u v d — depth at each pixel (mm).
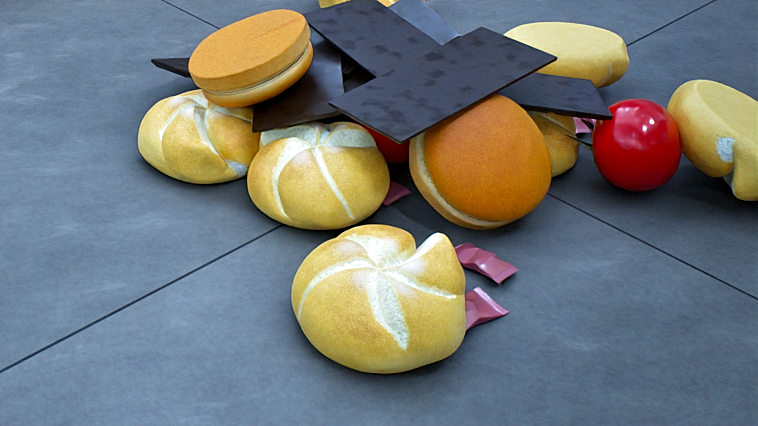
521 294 676
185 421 587
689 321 649
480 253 701
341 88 780
